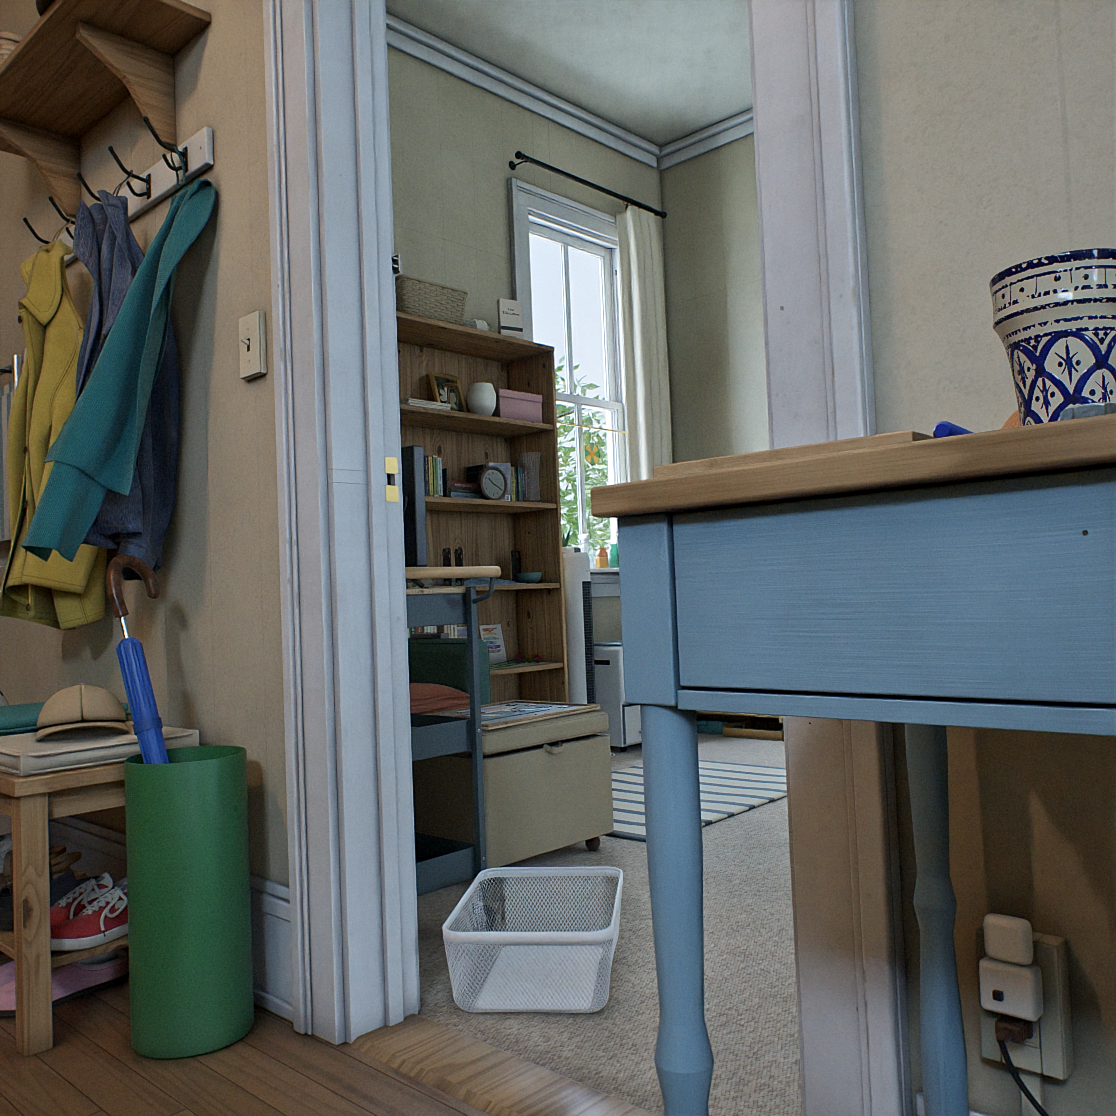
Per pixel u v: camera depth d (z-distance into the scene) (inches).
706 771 154.35
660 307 203.06
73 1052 64.84
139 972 63.98
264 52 69.26
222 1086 59.39
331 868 64.69
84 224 79.88
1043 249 35.04
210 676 77.48
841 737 39.60
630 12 165.10
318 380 66.08
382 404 69.04
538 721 103.92
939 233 37.61
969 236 36.83
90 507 71.55
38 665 103.31
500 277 180.25
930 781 34.99
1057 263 24.54
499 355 172.36
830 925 39.93
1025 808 35.46
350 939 64.70
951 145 37.29
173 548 81.88
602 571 187.63
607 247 207.08
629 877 99.46
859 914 38.77
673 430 215.35
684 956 23.95
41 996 65.24
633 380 200.74
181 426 80.88
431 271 168.36
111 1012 71.09
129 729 76.86
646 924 85.20
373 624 67.26
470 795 98.35
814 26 39.85
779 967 74.36
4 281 110.57
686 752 24.13
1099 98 33.79
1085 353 24.61
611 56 178.39
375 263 68.70
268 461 71.45
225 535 75.82
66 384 89.00
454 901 93.91
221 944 64.73
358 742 66.02
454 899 94.54
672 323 215.53
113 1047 65.34
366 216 68.37
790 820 42.04
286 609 67.26
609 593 196.29
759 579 22.17
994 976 34.13
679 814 23.99
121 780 70.32
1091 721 17.48
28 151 91.98
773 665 21.93
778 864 101.92
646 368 199.02
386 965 66.26
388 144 71.53
